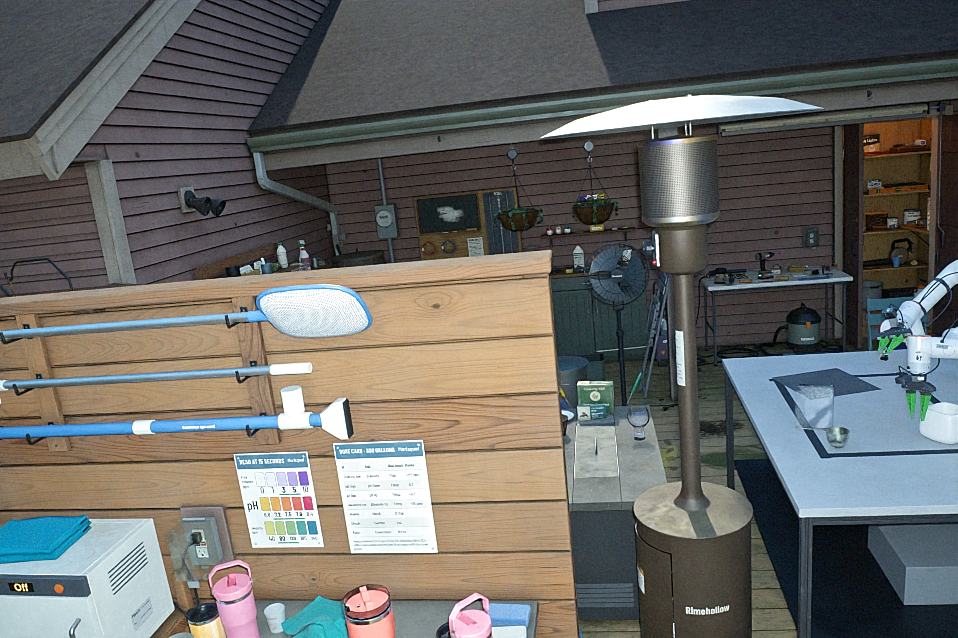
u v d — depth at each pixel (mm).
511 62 5647
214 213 4681
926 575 2598
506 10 6510
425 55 6038
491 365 1730
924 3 5288
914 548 2714
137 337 1852
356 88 5770
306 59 6434
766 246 6700
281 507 1907
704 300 6746
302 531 1916
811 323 6393
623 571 3006
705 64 5094
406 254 7224
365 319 1687
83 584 1643
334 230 7106
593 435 3585
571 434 3626
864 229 7508
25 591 1675
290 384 1819
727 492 2467
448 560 1874
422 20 6675
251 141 5480
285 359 1805
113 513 1997
